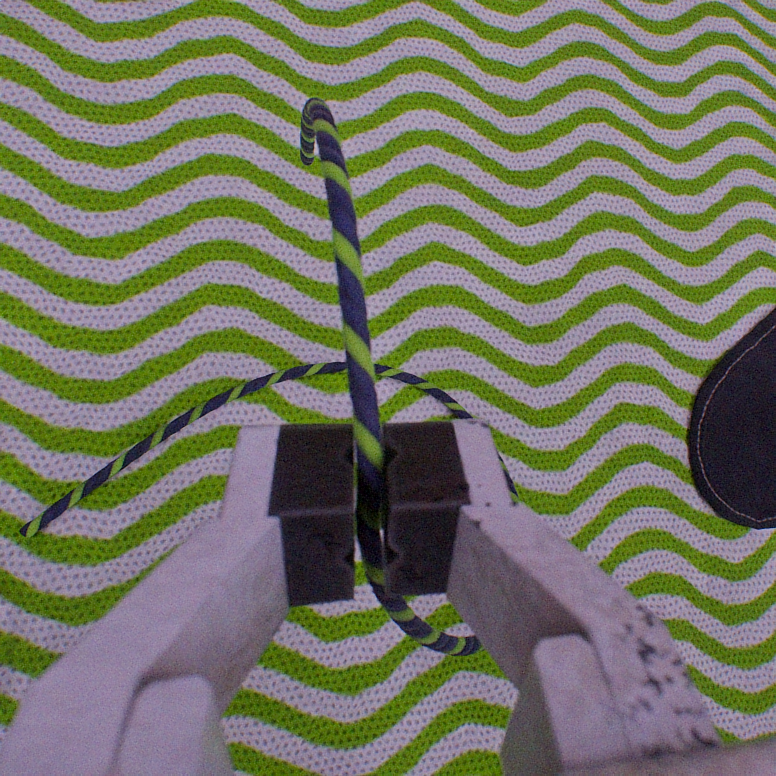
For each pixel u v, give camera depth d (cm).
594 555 19.0
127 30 18.1
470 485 6.8
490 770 16.8
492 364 19.3
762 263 23.2
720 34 25.0
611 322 20.8
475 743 16.9
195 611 5.1
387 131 19.8
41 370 15.7
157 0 18.5
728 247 22.9
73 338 16.0
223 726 15.3
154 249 17.1
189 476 16.2
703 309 22.0
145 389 16.3
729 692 19.3
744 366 21.7
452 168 20.3
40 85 17.1
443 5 21.4
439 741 16.6
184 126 18.0
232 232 17.8
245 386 16.7
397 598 8.8
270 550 6.1
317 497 6.4
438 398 18.2
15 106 16.8
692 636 19.3
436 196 19.9
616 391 20.3
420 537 6.8
